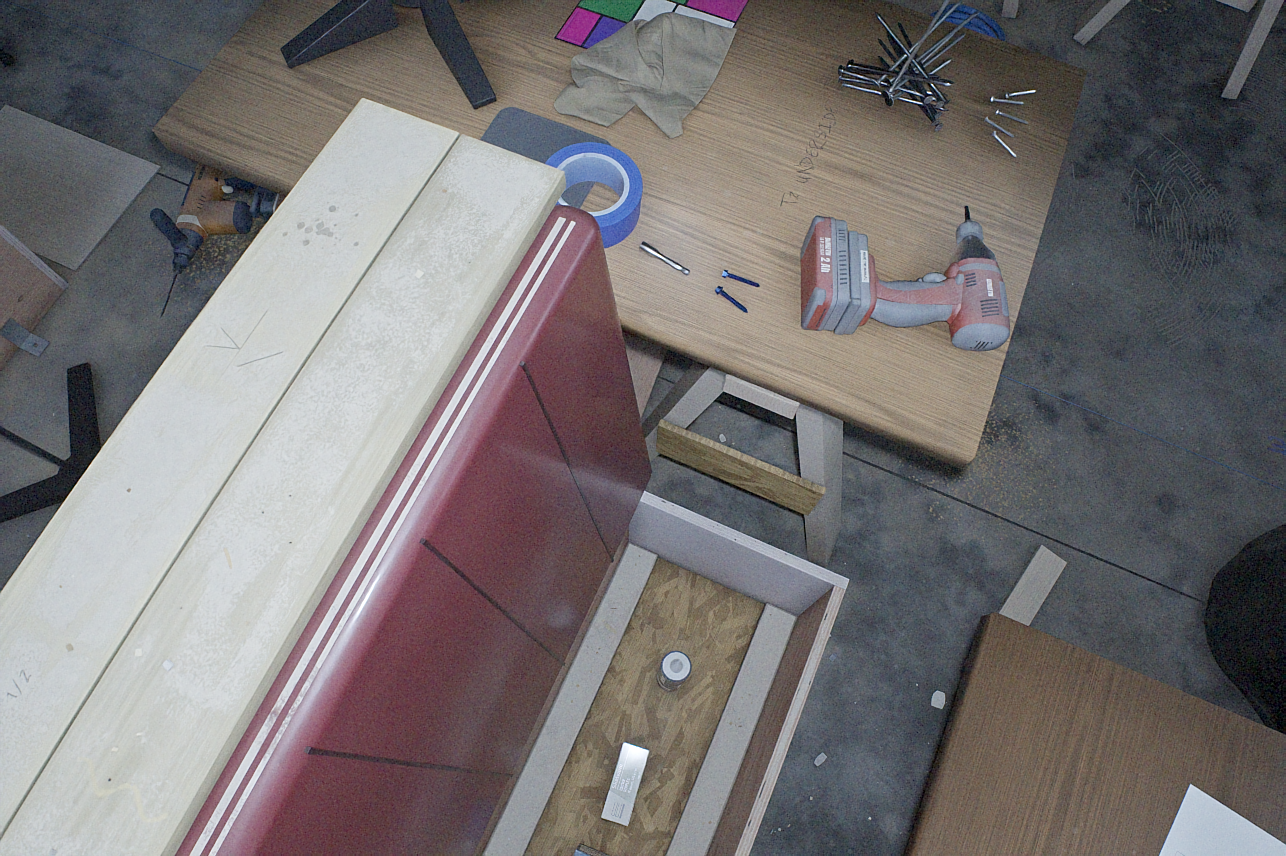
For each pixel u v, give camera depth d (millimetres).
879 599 1595
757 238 955
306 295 605
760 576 1409
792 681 1279
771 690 1473
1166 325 1842
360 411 570
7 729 486
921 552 1632
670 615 1562
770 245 952
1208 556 1637
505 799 1379
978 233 915
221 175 1882
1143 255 1913
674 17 1070
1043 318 1842
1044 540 1645
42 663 501
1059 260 1902
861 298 848
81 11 2167
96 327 1794
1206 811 735
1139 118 2077
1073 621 1584
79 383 1708
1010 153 1012
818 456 1170
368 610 542
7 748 482
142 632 510
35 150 1975
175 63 2094
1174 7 2240
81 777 477
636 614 1562
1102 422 1746
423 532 568
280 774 503
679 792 1444
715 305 920
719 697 1507
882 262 946
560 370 694
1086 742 758
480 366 607
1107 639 1571
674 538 1429
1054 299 1861
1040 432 1735
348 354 587
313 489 548
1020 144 1017
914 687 1533
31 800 471
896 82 989
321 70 1045
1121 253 1914
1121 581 1615
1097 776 747
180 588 522
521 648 866
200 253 1871
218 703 495
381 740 612
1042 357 1804
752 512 1658
